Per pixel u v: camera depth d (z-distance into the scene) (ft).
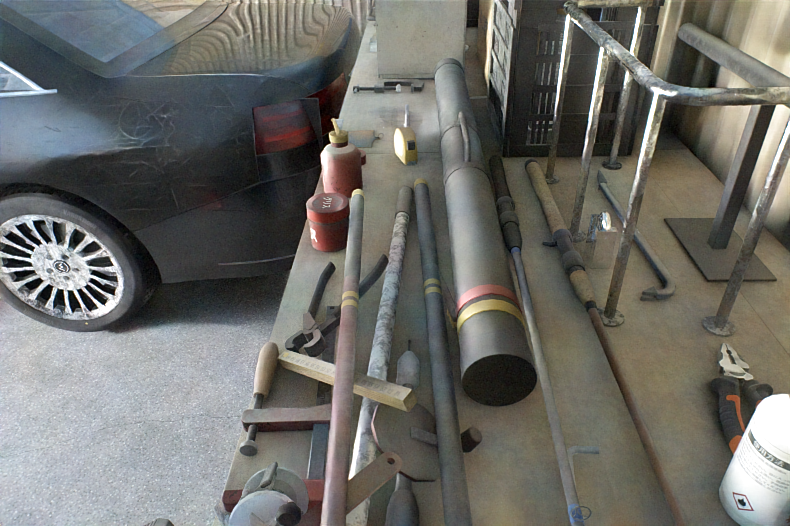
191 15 8.660
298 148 7.042
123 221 7.110
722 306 2.429
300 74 7.028
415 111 4.827
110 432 6.772
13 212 7.102
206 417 6.921
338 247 3.076
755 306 2.615
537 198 3.514
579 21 2.899
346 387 1.905
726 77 3.670
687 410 2.132
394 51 5.365
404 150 3.896
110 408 7.079
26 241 7.683
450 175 3.296
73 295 8.266
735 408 2.031
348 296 2.381
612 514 1.800
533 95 4.188
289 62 7.224
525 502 1.841
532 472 1.932
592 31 2.693
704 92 1.922
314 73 7.142
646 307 2.629
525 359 2.022
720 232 2.916
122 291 7.753
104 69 6.913
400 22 5.220
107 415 6.988
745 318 2.549
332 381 2.116
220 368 7.601
